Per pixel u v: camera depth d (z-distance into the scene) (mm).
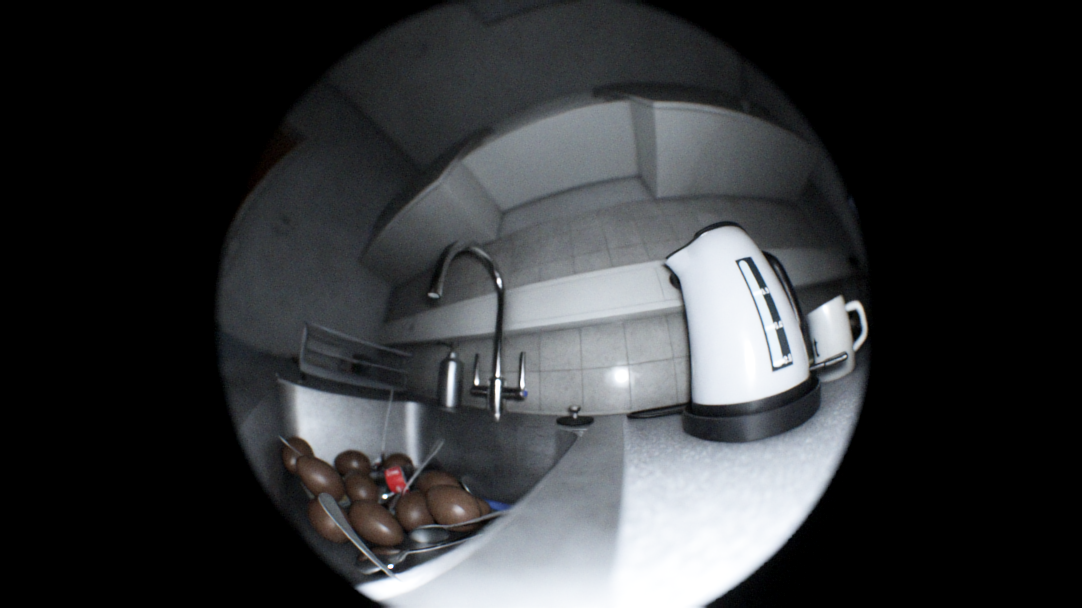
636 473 88
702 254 150
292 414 80
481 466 253
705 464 67
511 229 661
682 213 407
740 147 180
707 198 383
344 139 366
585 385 375
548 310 410
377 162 701
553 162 517
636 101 242
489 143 432
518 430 260
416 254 704
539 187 621
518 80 549
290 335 314
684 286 183
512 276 559
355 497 79
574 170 545
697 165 307
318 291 485
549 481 90
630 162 483
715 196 371
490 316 469
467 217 558
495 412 337
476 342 528
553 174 565
